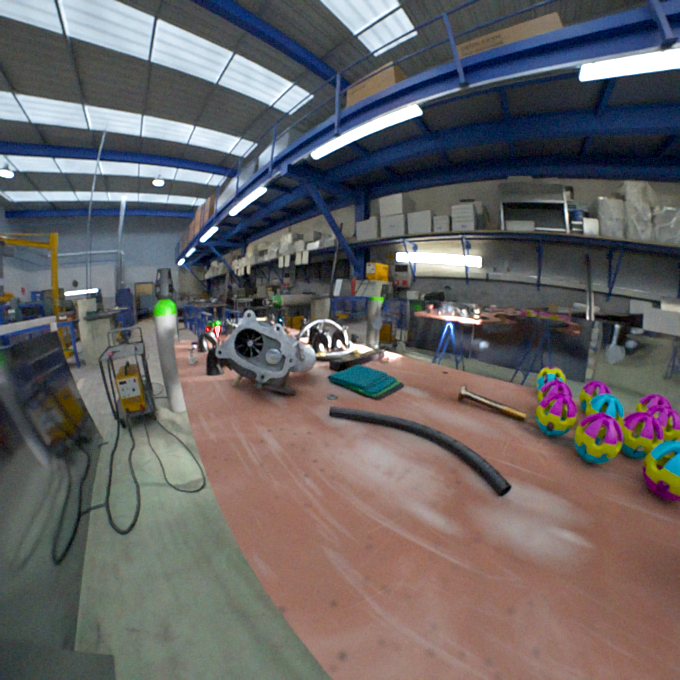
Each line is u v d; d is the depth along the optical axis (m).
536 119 1.271
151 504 0.774
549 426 0.293
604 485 0.147
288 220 6.188
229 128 4.558
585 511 0.129
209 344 0.965
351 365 0.697
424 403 0.467
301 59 2.265
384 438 0.348
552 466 0.218
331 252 5.108
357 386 0.521
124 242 8.992
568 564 0.086
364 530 0.181
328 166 3.419
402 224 3.384
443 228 2.927
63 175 3.234
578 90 0.707
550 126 1.200
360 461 0.294
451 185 3.140
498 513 0.174
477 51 1.015
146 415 1.607
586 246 1.833
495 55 0.778
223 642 0.287
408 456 0.300
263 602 0.465
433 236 3.091
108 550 0.433
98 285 6.161
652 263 1.212
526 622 0.059
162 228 10.616
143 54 1.364
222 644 0.280
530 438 0.296
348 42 2.037
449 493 0.221
